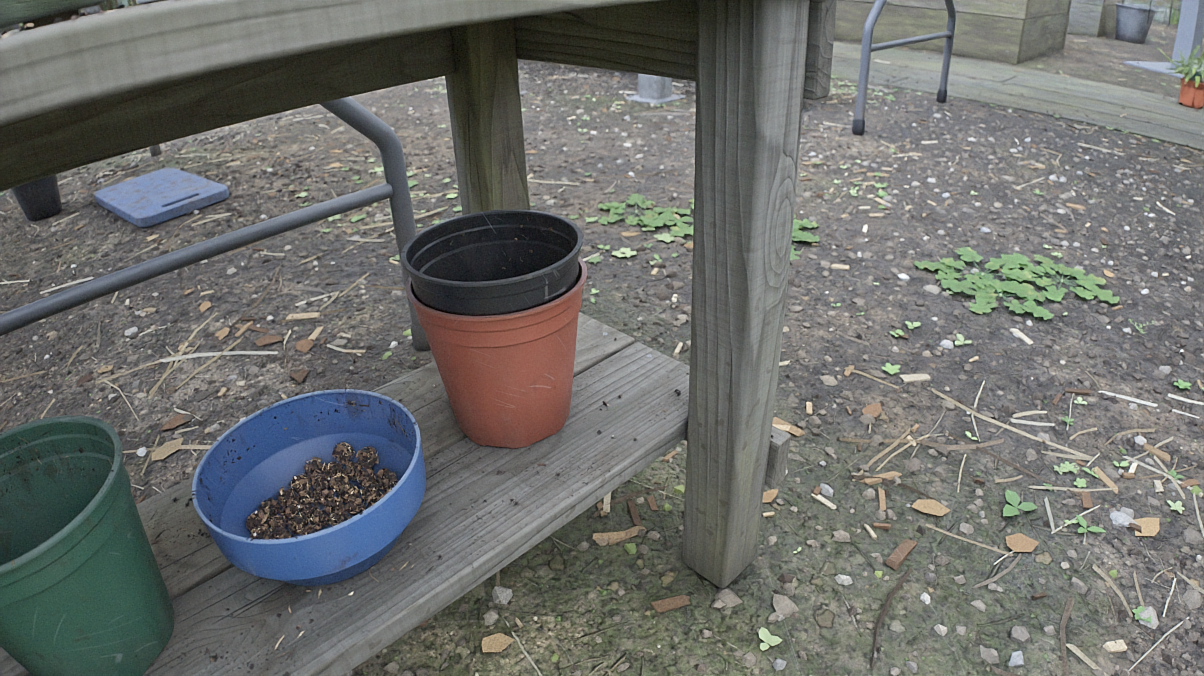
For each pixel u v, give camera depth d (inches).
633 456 18.24
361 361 33.76
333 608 14.11
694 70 16.59
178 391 31.81
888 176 55.94
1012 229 45.52
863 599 20.47
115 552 11.38
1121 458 24.87
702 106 14.67
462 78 20.76
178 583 14.59
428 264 18.52
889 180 55.04
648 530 23.53
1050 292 36.83
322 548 13.23
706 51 14.02
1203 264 40.07
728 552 20.17
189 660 12.81
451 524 16.27
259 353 34.68
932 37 73.24
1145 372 29.80
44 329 38.33
